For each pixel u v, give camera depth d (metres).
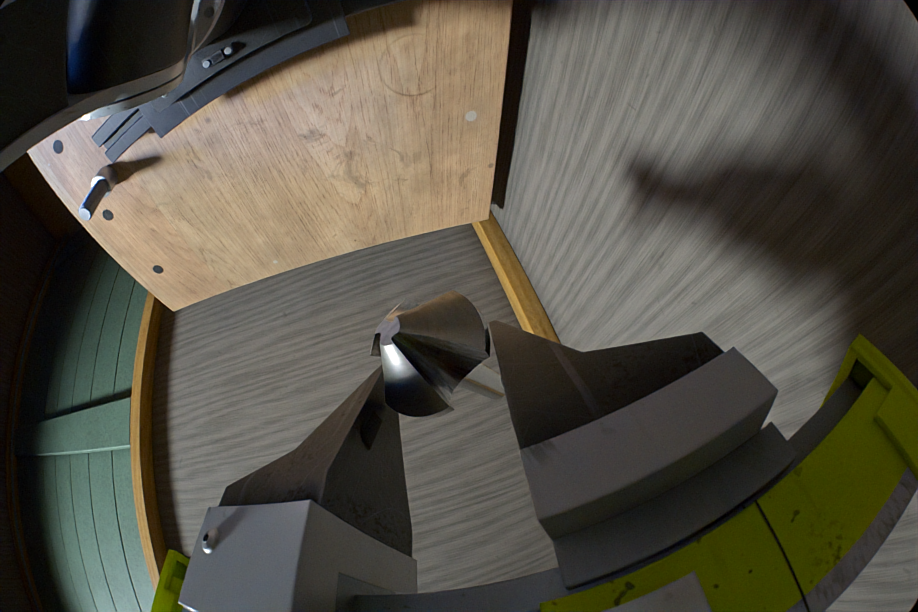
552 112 0.284
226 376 0.432
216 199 0.284
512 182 0.439
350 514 0.053
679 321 0.209
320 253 0.425
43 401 0.331
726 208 0.140
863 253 0.055
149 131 0.177
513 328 0.087
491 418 0.415
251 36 0.130
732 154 0.121
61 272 0.570
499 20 0.217
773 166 0.097
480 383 0.116
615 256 0.270
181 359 0.441
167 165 0.218
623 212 0.241
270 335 0.471
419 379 0.079
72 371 0.395
